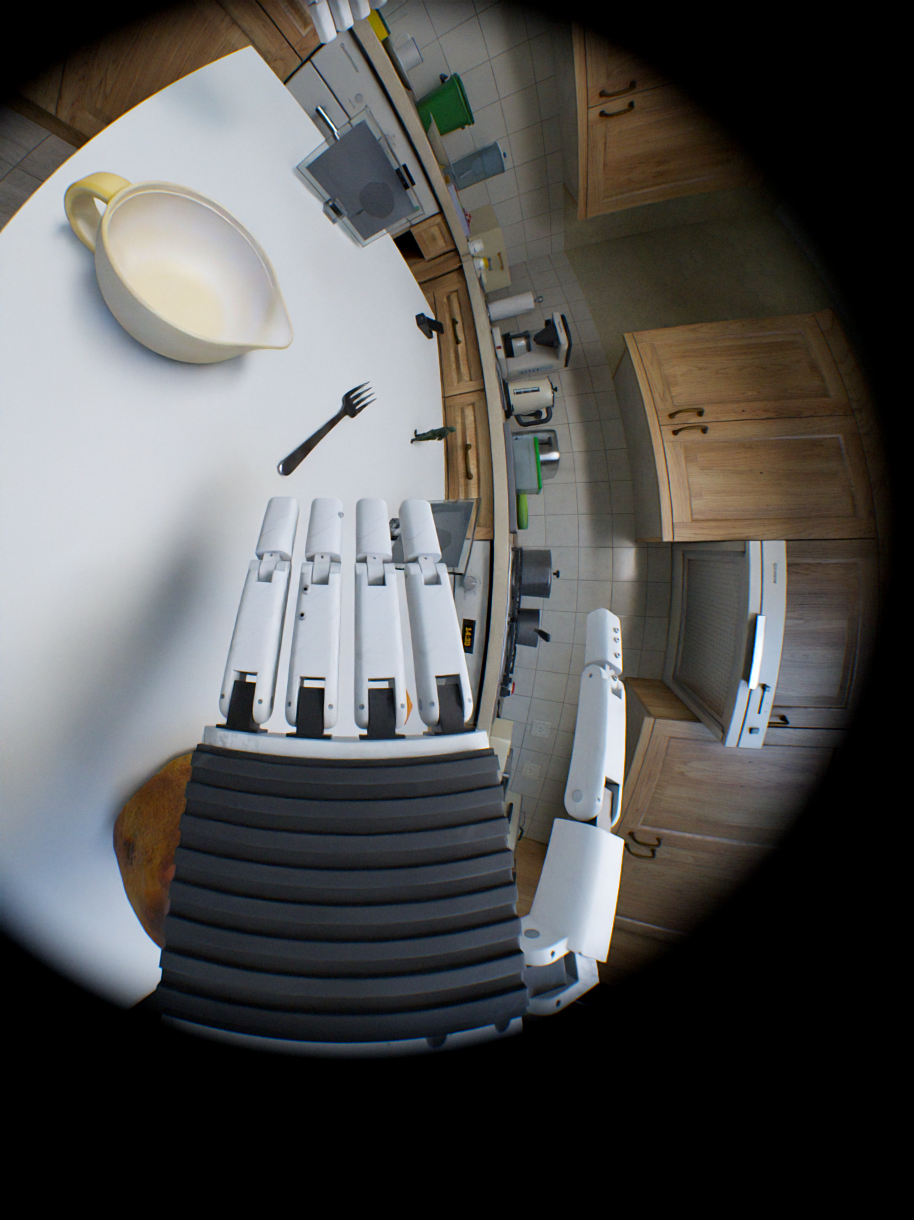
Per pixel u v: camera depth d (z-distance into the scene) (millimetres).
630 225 712
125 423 131
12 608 81
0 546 79
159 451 150
